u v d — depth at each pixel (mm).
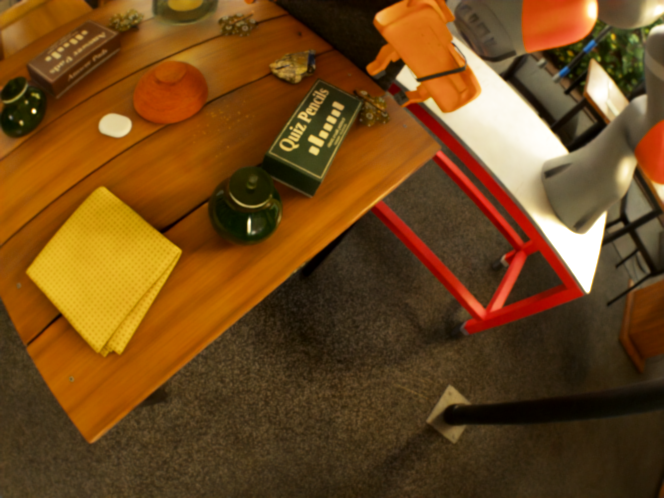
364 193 536
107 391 343
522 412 873
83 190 409
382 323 1291
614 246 2029
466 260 1505
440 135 845
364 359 1225
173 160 464
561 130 1410
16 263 346
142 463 887
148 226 409
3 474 668
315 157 476
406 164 582
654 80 436
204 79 496
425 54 401
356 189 534
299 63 579
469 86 459
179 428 969
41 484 721
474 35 369
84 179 414
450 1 2542
